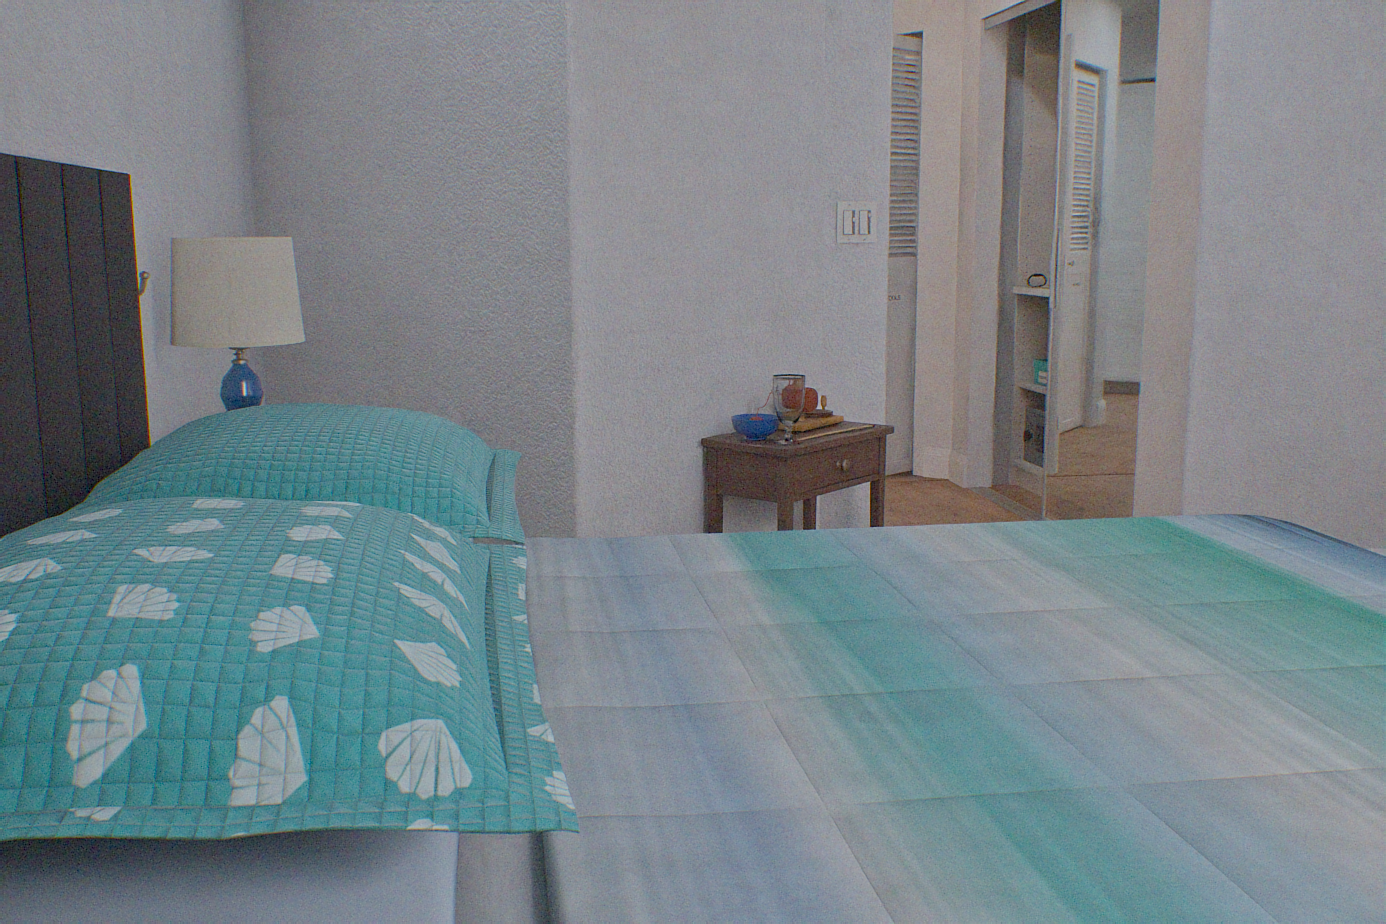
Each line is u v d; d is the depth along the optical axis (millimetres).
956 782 1275
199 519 1169
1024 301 5974
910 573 2052
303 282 3732
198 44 3149
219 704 875
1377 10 3963
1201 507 4148
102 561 1014
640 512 3335
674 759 1333
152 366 2630
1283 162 3998
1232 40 3911
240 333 2611
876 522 3691
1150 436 4332
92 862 890
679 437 3422
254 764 857
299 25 3587
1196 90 3987
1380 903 1043
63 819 812
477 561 1399
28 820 810
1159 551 2184
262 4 3678
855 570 2071
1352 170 4036
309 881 895
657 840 1153
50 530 1142
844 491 3964
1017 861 1115
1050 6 5759
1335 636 1725
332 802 846
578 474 3154
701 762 1325
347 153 3531
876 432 3595
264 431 1739
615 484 3252
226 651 910
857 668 1608
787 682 1559
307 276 3717
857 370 3908
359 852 931
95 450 1953
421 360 3454
